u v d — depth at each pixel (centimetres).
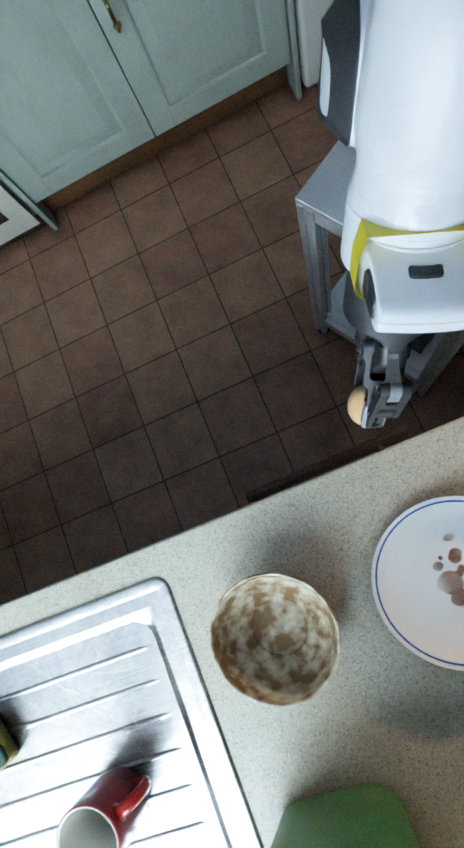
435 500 59.9
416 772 57.9
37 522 174.1
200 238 175.2
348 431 154.0
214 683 64.7
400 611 59.8
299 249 166.1
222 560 66.7
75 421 176.2
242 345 165.9
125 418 171.9
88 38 130.2
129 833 58.1
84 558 168.1
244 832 61.0
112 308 179.3
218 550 67.1
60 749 68.3
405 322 31.0
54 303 185.3
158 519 164.0
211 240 174.1
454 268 31.2
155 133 166.4
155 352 172.9
